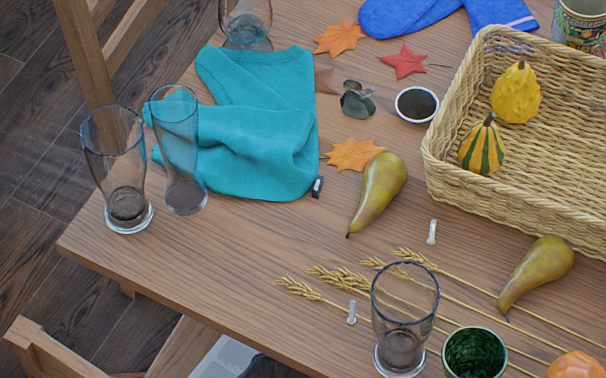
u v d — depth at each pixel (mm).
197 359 2156
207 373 2142
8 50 3109
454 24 2143
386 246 1913
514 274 1847
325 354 1819
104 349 2678
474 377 1790
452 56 2106
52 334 2697
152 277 1886
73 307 2732
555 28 2019
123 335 2696
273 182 1960
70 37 2095
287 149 1942
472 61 1991
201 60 2080
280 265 1897
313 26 2141
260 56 2098
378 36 2118
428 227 1931
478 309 1856
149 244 1916
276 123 2015
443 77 2083
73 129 2982
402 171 1924
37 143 2961
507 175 1975
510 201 1862
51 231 2833
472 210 1934
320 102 2057
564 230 1864
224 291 1874
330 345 1826
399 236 1923
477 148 1916
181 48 3110
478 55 2022
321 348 1824
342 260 1901
